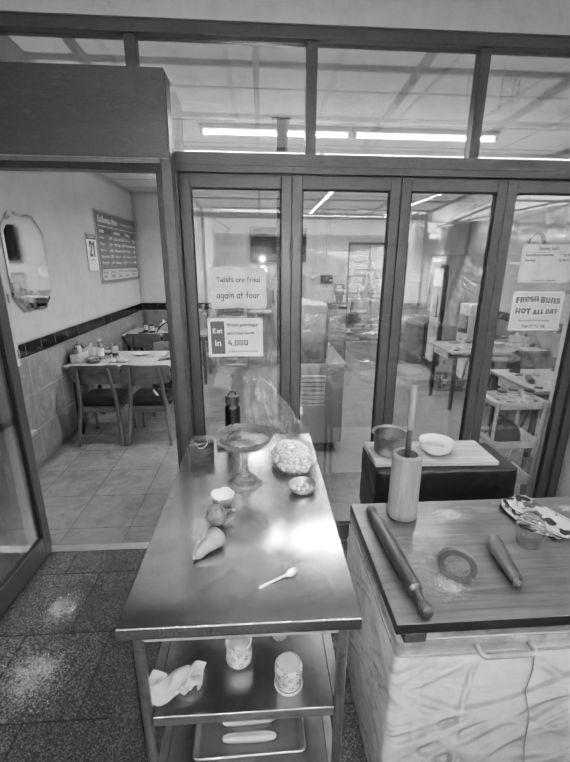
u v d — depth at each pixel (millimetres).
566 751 1244
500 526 1446
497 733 1208
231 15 1764
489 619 1069
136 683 1726
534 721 1199
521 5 1820
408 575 1156
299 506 1573
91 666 1797
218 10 1756
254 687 1258
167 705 1206
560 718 1204
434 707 1155
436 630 1065
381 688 1233
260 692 1244
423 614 1052
